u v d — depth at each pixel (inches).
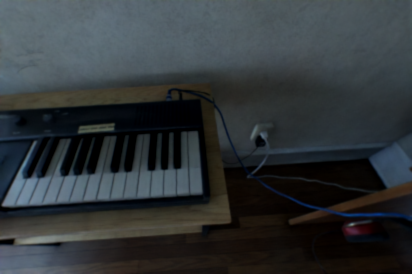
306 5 15.88
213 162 15.71
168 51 18.76
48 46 17.55
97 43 17.59
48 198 12.04
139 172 13.02
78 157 13.26
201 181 12.47
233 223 38.70
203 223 13.14
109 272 34.51
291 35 18.11
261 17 16.49
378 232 16.52
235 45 18.65
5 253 36.57
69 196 12.08
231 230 37.98
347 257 35.02
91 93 20.77
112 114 15.44
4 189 12.36
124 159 13.51
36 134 14.45
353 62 21.38
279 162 45.48
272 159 43.61
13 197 12.13
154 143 13.79
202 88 20.84
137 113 15.43
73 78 20.87
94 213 13.62
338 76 23.09
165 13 15.73
